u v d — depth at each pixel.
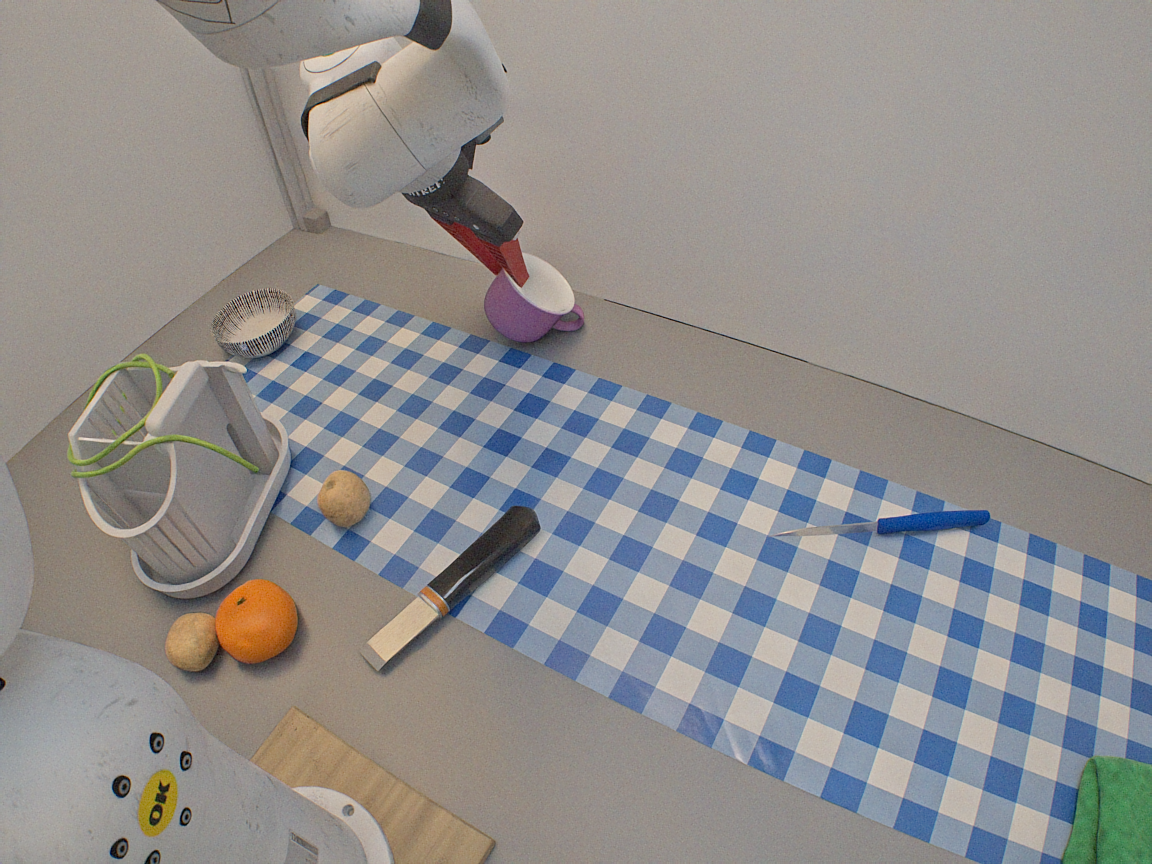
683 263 0.717
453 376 0.738
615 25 0.565
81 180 0.672
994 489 0.592
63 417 0.743
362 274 0.886
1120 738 0.425
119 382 0.541
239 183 0.873
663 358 0.737
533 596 0.554
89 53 0.618
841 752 0.451
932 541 0.561
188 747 0.219
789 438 0.651
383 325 0.807
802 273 0.650
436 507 0.621
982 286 0.556
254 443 0.616
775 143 0.571
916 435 0.643
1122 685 0.452
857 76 0.493
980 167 0.488
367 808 0.432
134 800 0.180
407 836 0.418
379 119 0.396
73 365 0.746
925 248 0.563
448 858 0.408
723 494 0.611
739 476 0.623
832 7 0.464
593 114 0.643
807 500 0.600
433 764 0.467
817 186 0.579
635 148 0.648
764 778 0.445
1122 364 0.523
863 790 0.431
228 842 0.242
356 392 0.731
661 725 0.477
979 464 0.613
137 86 0.686
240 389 0.575
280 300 0.809
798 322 0.692
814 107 0.530
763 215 0.628
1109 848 0.353
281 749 0.461
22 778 0.157
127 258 0.765
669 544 0.580
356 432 0.691
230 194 0.867
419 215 0.874
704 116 0.587
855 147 0.535
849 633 0.512
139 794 0.183
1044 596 0.514
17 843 0.152
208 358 0.793
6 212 0.607
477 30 0.353
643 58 0.576
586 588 0.556
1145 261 0.456
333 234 0.965
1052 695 0.457
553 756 0.467
